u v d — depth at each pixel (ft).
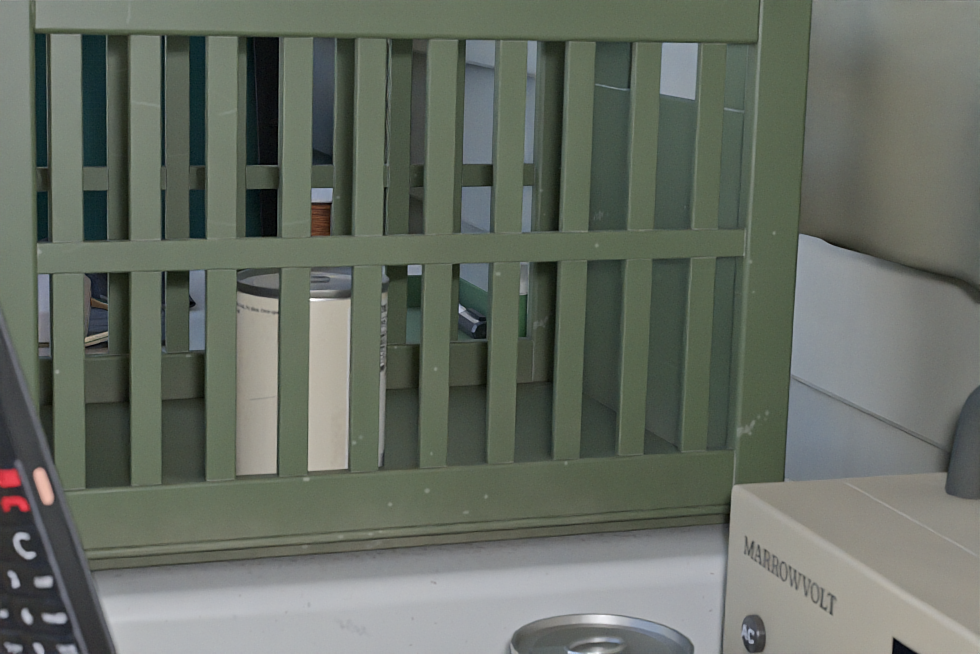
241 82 3.810
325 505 3.008
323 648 2.928
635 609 3.072
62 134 2.781
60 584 1.541
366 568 3.009
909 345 3.916
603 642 2.680
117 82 3.732
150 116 2.817
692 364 3.180
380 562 3.040
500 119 2.994
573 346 3.105
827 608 2.474
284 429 2.971
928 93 3.260
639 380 3.154
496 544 3.150
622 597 3.062
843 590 2.431
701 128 3.109
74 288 2.827
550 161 4.039
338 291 3.010
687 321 3.166
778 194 3.165
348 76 3.879
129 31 2.777
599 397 3.953
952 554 2.444
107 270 2.834
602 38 3.016
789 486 2.738
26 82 2.742
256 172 3.856
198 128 6.625
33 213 2.779
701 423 3.206
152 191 2.838
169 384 3.860
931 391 3.830
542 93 4.008
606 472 3.157
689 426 3.199
